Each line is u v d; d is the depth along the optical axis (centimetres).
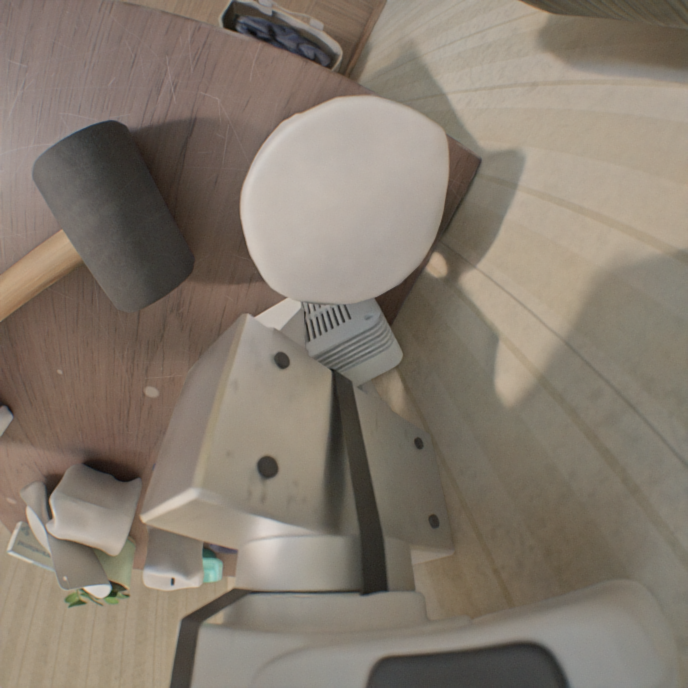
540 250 12.8
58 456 22.9
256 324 10.4
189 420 8.4
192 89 11.8
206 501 6.0
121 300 12.5
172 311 18.2
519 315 13.3
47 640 33.5
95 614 42.7
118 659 38.1
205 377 9.5
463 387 15.5
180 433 8.5
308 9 59.0
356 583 6.8
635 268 8.7
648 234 8.4
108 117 11.4
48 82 9.3
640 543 6.6
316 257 10.8
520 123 14.8
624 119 9.2
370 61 52.0
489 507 12.1
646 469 7.2
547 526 9.5
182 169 13.9
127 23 9.1
